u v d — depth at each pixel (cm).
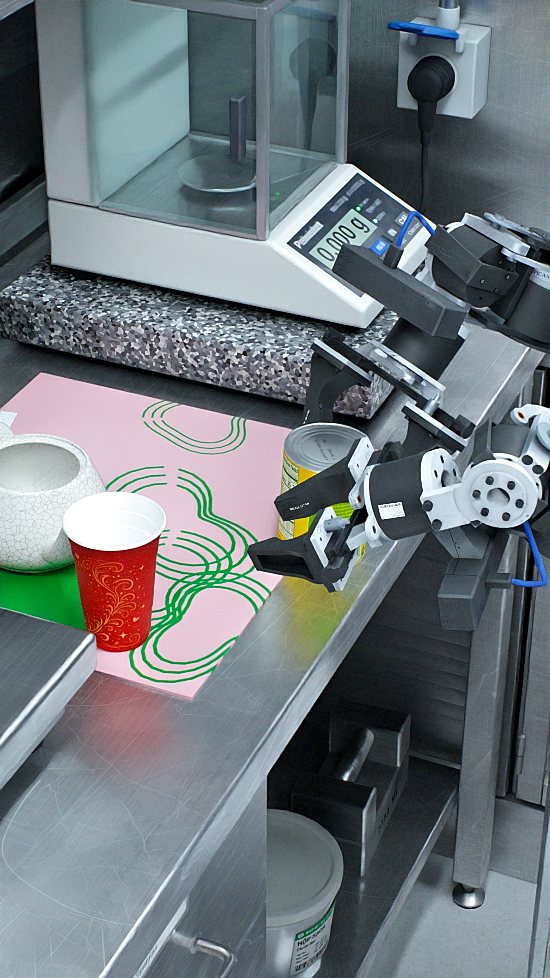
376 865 228.3
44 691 132.0
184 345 181.6
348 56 188.2
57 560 153.0
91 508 148.0
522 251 152.6
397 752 233.7
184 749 139.6
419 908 249.9
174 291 188.6
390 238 187.7
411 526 133.9
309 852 211.4
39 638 136.9
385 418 180.0
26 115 209.8
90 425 178.2
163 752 139.3
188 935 143.5
